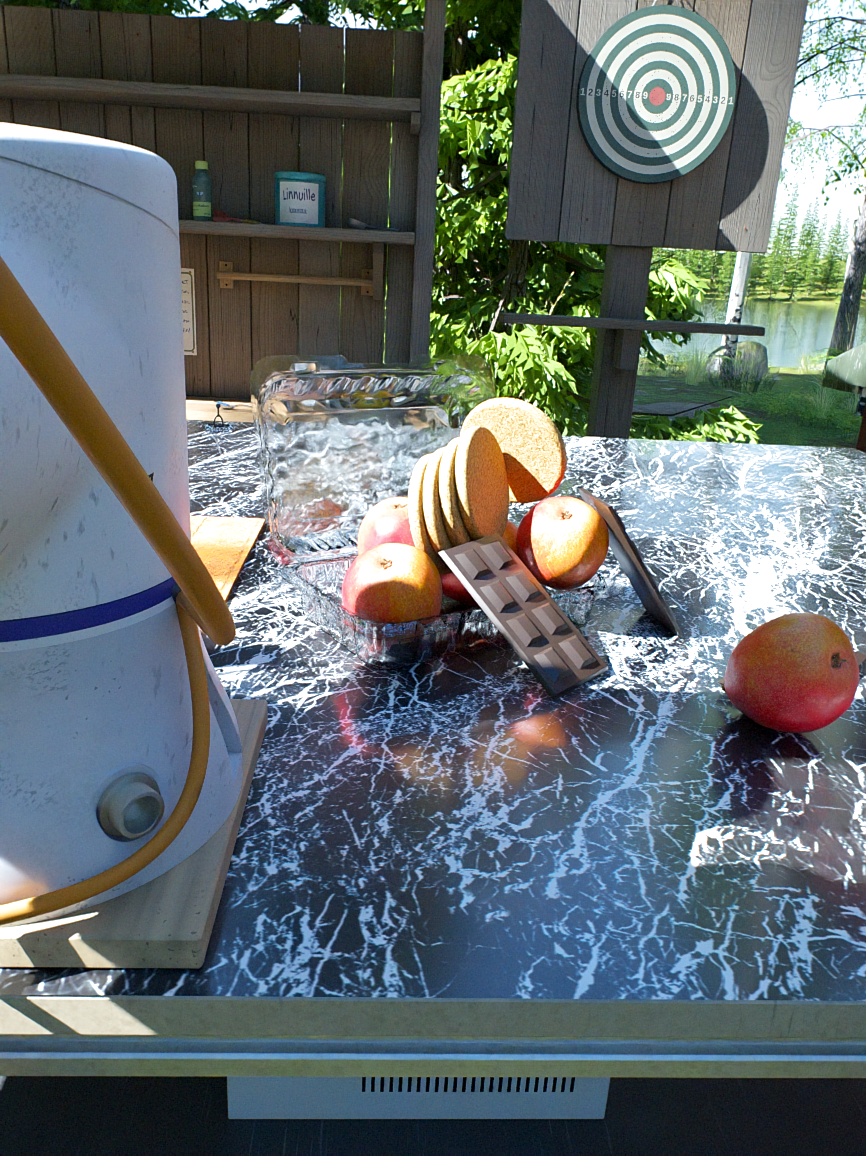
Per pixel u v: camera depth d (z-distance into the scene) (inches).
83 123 78.34
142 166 12.55
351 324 84.54
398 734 20.88
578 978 13.86
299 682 23.23
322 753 19.89
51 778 13.40
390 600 23.40
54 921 13.54
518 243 143.51
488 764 19.80
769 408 318.97
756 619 29.40
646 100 74.62
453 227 133.01
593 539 25.81
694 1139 38.51
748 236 79.30
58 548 12.78
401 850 16.70
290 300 83.68
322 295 83.61
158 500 6.91
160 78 77.34
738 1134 38.85
